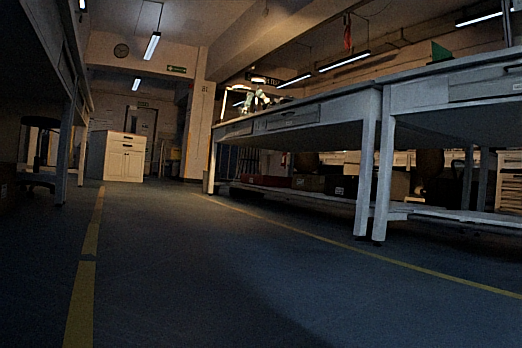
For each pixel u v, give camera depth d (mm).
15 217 1221
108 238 1182
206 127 7364
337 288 887
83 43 5648
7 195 1275
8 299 500
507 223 1171
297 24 4117
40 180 1659
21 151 2970
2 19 638
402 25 5122
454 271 1086
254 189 3353
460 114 1309
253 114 2953
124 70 6817
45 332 429
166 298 698
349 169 5022
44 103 1858
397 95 1519
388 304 762
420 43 5280
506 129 1414
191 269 949
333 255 1313
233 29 5833
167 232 1465
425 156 3644
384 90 1594
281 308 716
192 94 7276
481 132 1602
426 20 4748
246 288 835
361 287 902
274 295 800
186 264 995
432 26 4600
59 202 1708
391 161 1573
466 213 1609
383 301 785
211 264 1030
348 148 3276
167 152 10503
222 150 10850
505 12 1448
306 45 6663
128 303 632
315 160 5905
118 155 4967
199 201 3135
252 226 1916
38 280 632
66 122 1713
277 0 4276
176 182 6774
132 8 5306
